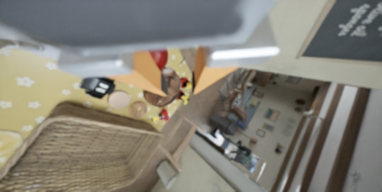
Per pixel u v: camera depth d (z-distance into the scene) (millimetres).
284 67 953
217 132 4122
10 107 235
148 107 514
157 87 102
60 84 276
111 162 470
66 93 290
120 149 482
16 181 261
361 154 1503
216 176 1870
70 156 351
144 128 417
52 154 316
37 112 266
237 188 1701
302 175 2260
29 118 261
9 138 246
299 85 4654
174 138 2221
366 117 1713
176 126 905
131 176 473
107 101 370
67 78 281
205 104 2682
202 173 1988
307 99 4526
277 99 5036
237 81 3301
